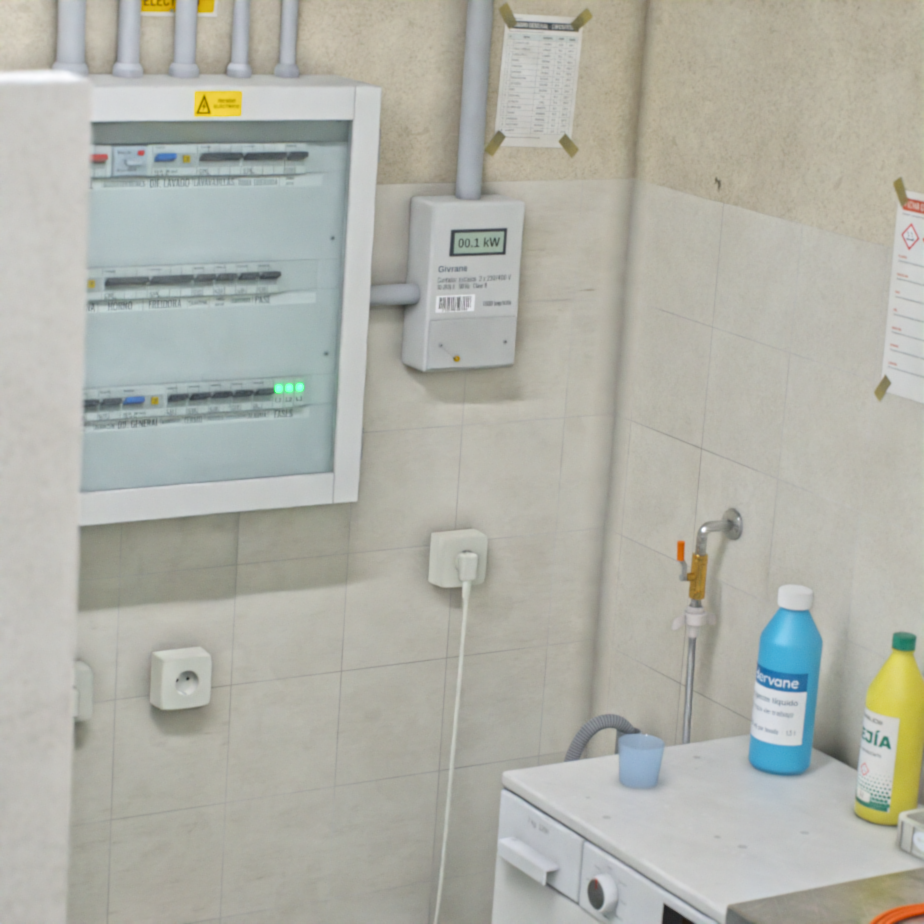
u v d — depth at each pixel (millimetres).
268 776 4366
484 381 4397
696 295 4324
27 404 1585
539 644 4585
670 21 4331
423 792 4534
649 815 3768
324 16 4085
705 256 4296
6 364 1572
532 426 4468
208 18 3987
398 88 4182
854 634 4044
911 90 3847
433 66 4204
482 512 4458
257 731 4334
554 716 4639
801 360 4106
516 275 4288
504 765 4609
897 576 3949
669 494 4427
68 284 1581
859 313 3980
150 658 4200
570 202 4398
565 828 3769
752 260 4192
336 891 4491
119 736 4205
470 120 4205
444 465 4396
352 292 4058
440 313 4232
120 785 4228
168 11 3950
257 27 4032
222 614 4248
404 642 4440
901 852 3693
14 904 1662
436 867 4587
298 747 4383
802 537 4134
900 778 3766
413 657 4457
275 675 4326
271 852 4405
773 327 4159
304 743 4387
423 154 4233
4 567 1603
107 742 4197
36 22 3851
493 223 4242
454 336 4250
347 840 4478
